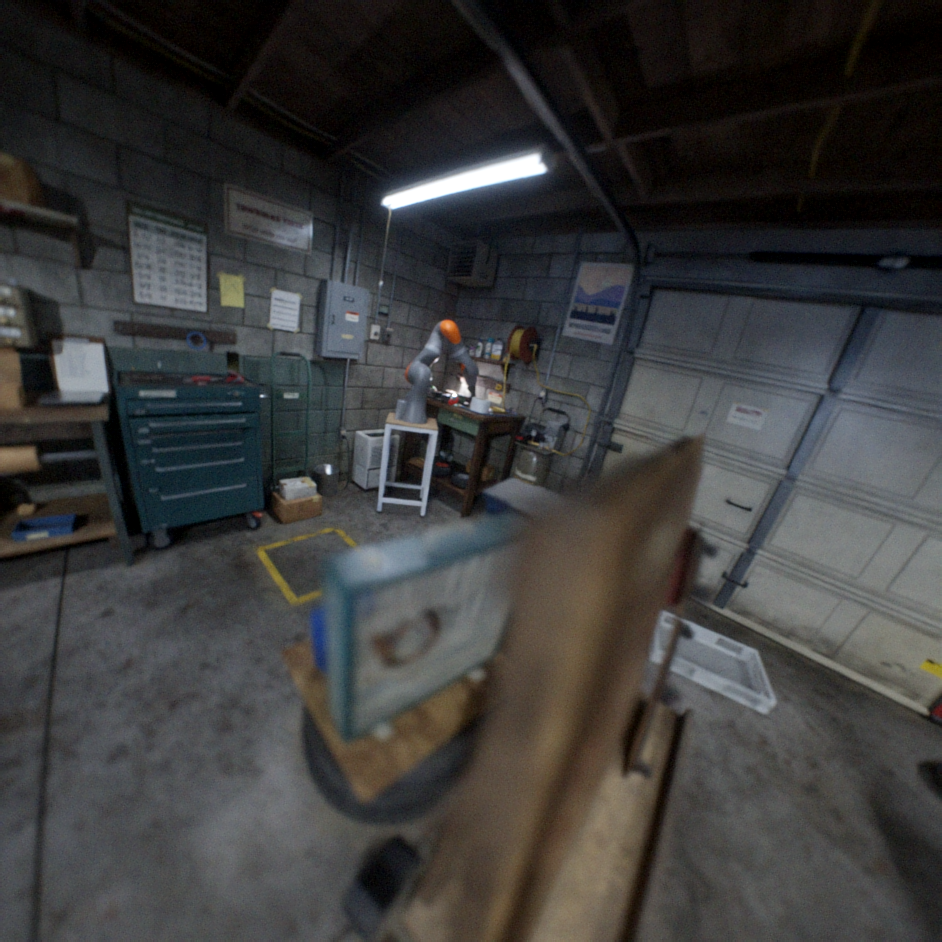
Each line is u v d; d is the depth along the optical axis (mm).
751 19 835
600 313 2396
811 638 1777
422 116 1604
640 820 900
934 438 1339
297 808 839
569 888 733
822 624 1734
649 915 656
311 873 716
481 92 1375
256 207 1789
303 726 937
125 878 623
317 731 789
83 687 977
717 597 2099
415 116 1612
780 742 1248
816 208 1532
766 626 1938
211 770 871
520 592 275
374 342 2807
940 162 1042
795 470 1723
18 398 1120
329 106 1605
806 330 1612
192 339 1805
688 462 668
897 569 1487
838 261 1448
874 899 772
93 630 1177
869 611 1581
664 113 1209
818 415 1618
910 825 963
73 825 676
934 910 750
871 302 1374
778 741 1251
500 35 762
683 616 2035
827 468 1643
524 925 444
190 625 1326
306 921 636
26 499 1481
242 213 1751
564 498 295
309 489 2334
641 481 295
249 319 2019
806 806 1010
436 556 684
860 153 1172
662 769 1058
